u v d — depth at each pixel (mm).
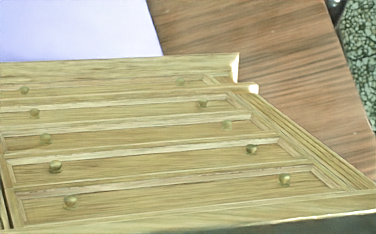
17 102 204
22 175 163
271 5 629
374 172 565
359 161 570
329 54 606
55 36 631
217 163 174
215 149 182
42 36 633
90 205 151
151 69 236
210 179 165
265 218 142
